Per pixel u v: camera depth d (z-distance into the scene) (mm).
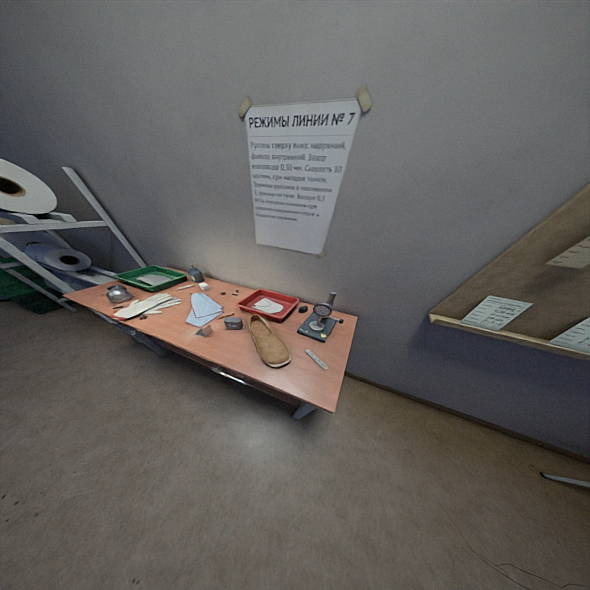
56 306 1693
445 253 454
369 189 416
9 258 1517
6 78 564
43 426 880
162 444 853
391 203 420
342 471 815
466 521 710
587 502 785
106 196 811
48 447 812
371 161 379
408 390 1076
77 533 620
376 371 1054
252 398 1078
